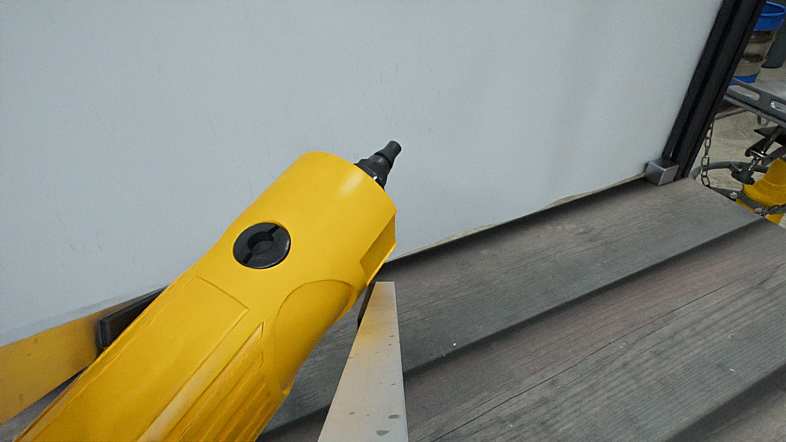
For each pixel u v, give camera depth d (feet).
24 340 0.269
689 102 1.991
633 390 1.300
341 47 1.211
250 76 1.154
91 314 0.327
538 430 1.207
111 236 1.203
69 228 1.144
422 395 1.286
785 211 3.575
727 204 2.015
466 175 1.695
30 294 1.197
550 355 1.392
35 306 1.221
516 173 1.783
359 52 1.237
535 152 1.762
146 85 1.060
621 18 1.614
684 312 1.527
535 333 1.457
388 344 0.248
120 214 1.183
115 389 0.300
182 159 1.192
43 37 0.922
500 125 1.623
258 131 1.242
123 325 0.352
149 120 1.102
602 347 1.416
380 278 1.649
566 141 1.837
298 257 0.363
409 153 1.504
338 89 1.272
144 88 1.061
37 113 0.985
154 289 0.412
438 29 1.310
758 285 1.626
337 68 1.238
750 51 8.184
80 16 0.934
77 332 0.312
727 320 1.501
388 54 1.277
